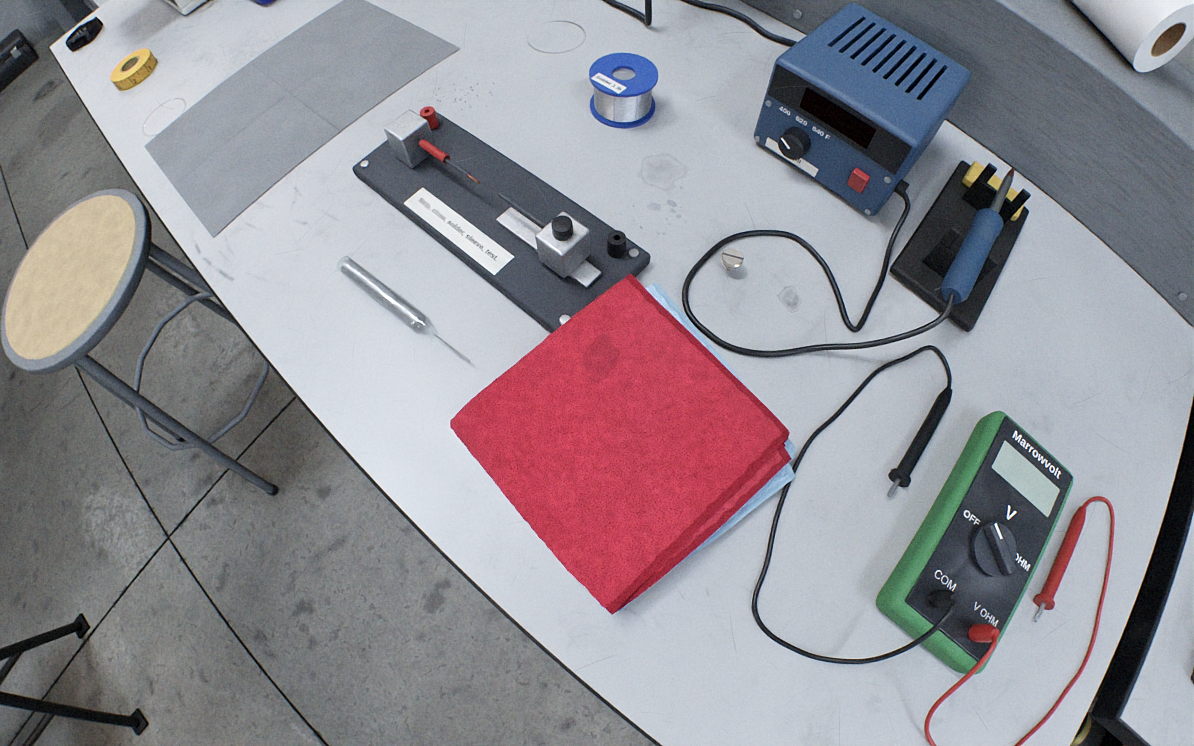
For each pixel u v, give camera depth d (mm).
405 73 480
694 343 355
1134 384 380
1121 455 357
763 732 296
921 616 292
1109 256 427
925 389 374
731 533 338
